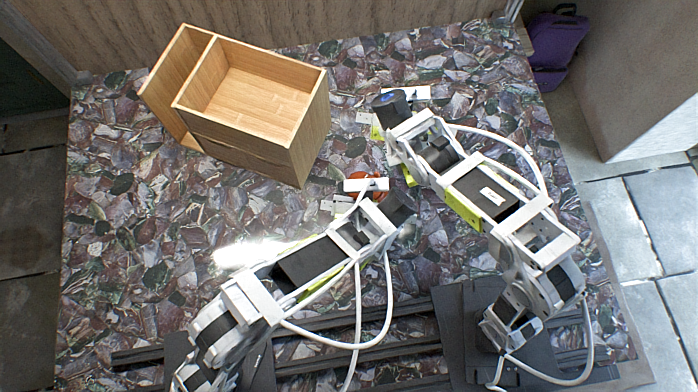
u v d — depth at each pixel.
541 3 1.977
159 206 1.090
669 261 1.864
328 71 1.221
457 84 1.203
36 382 1.726
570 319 0.959
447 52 1.239
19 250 1.910
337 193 1.097
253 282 0.583
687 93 1.508
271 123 1.024
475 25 1.270
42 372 1.738
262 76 1.062
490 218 0.594
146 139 1.154
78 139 1.156
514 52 1.237
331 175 1.114
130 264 1.040
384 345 0.944
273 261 0.624
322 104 1.008
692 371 1.720
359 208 0.758
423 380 0.919
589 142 2.060
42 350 1.766
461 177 0.656
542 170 1.112
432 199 1.089
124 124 1.170
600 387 1.688
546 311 0.589
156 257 1.046
